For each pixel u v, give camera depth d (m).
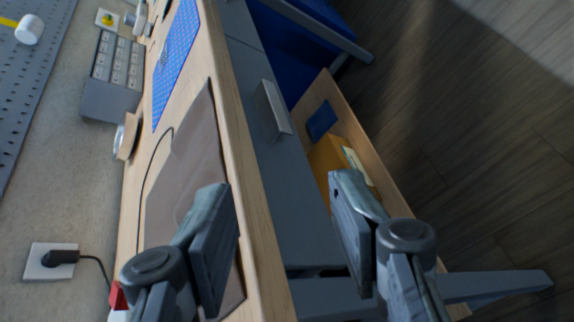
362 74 1.490
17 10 1.103
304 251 0.357
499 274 0.633
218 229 0.097
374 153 1.106
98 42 0.984
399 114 1.271
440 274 0.503
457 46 1.129
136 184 0.730
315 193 0.445
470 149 1.019
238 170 0.331
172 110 0.598
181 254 0.079
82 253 0.730
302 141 1.465
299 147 0.505
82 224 0.772
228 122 0.379
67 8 1.267
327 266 0.369
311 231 0.386
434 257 0.075
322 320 0.337
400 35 1.352
